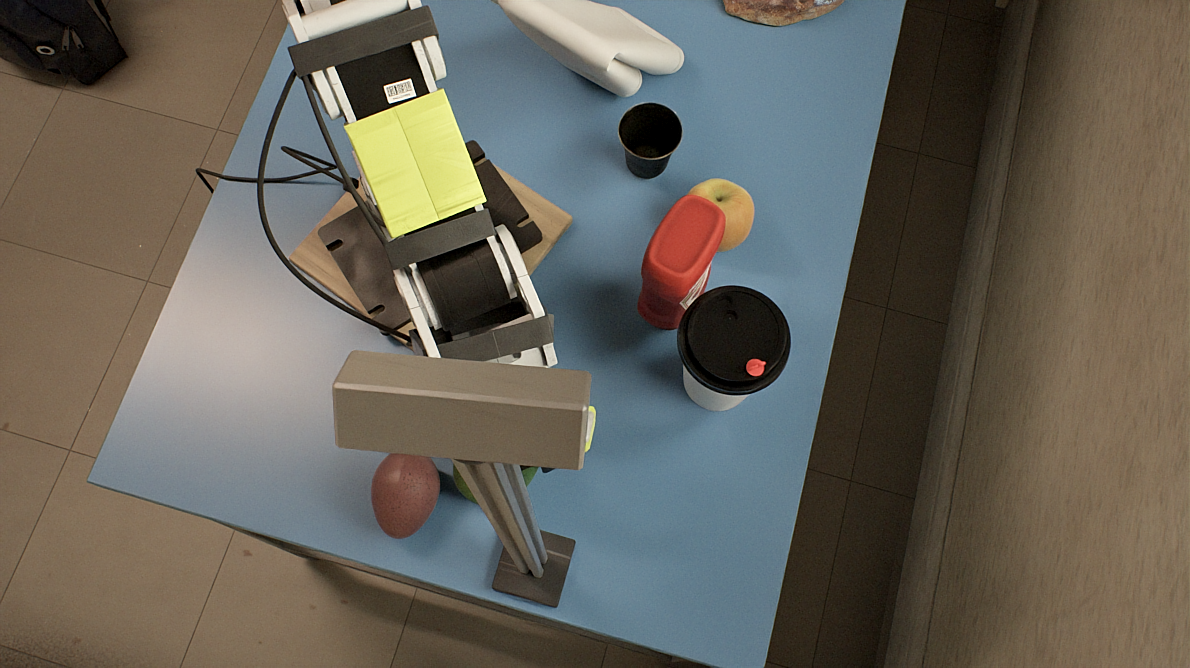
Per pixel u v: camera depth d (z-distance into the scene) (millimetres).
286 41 1084
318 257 989
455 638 1561
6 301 1741
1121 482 982
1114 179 1208
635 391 959
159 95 1871
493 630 1565
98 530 1615
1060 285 1289
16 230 1784
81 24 1744
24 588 1586
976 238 1692
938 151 1830
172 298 990
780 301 988
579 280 995
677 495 927
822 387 960
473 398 357
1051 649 1033
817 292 991
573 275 997
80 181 1814
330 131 1049
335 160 631
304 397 958
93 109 1861
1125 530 948
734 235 950
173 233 1781
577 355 970
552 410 356
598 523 919
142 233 1781
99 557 1601
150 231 1782
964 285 1686
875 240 1774
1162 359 968
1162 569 865
